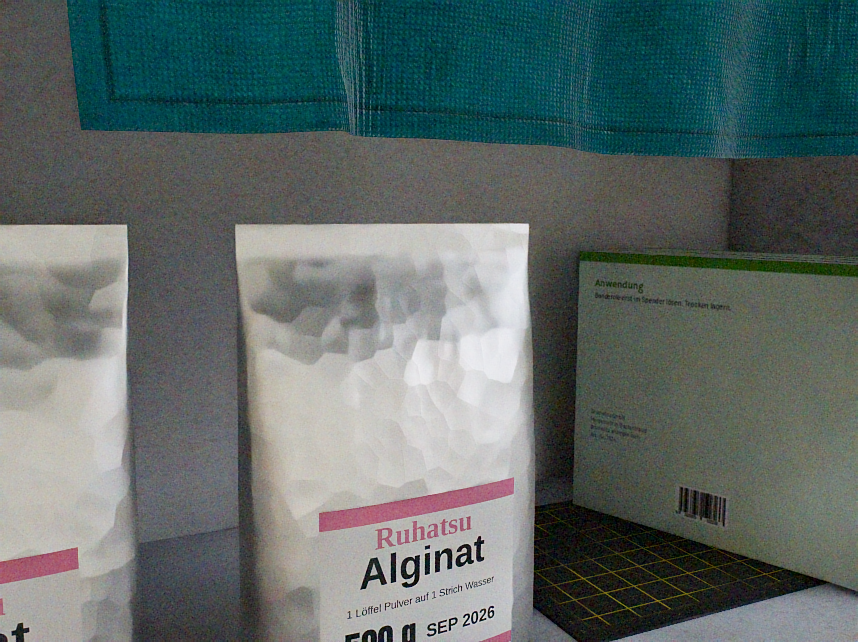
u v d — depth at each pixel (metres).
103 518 0.387
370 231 0.454
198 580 0.610
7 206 0.610
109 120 0.205
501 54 0.249
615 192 0.843
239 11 0.214
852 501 0.589
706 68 0.274
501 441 0.480
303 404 0.424
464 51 0.244
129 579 0.402
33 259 0.386
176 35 0.209
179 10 0.208
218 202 0.675
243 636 0.450
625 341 0.711
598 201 0.835
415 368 0.453
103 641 0.392
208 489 0.699
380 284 0.454
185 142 0.659
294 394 0.423
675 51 0.270
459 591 0.469
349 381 0.434
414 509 0.448
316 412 0.426
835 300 0.586
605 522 0.722
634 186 0.852
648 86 0.272
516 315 0.494
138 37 0.205
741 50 0.289
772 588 0.598
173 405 0.679
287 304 0.427
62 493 0.378
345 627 0.437
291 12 0.214
